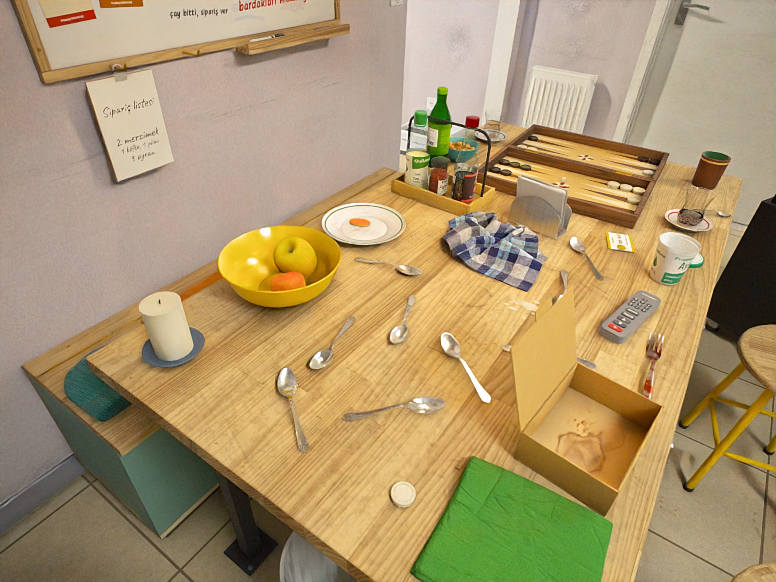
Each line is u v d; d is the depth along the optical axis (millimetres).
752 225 1754
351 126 1886
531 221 1133
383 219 1143
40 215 1092
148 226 1324
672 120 2715
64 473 1381
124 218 1259
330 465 636
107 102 1074
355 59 1763
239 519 1139
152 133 1185
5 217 1037
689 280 997
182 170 1347
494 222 1046
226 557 1261
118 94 1087
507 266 1000
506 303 917
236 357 786
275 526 1328
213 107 1354
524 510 582
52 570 1223
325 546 561
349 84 1786
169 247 1405
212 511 1356
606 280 988
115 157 1133
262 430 676
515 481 604
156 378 745
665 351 827
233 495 1079
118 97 1089
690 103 2629
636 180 1315
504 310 901
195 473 1245
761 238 1740
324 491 607
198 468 1247
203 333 828
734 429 1308
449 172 1388
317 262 963
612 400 710
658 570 1267
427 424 693
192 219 1435
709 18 2415
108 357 777
